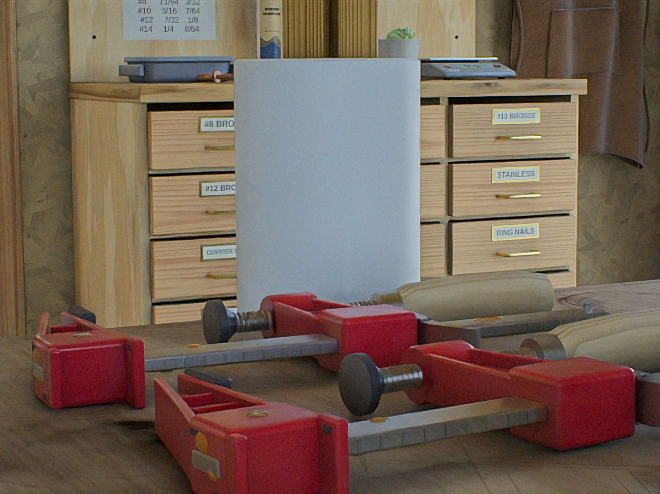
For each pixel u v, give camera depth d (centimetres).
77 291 300.9
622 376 54.6
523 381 54.8
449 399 58.9
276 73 86.4
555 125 298.7
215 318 72.2
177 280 266.3
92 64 297.7
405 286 77.0
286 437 47.5
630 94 348.5
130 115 264.8
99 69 298.5
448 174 290.7
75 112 294.7
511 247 297.2
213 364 64.3
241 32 311.2
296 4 86.1
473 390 57.5
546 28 335.7
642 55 348.7
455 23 333.7
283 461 47.5
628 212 362.5
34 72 294.1
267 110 87.0
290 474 47.7
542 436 54.1
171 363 63.4
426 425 51.1
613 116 349.6
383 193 87.5
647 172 363.8
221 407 52.4
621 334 65.0
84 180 292.0
